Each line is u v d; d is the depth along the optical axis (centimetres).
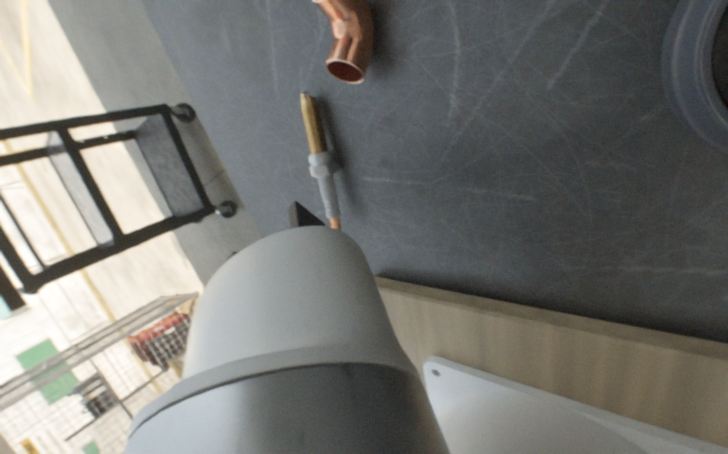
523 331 14.2
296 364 6.3
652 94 9.6
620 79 9.9
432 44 12.7
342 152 17.8
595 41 9.8
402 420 6.3
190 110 186.4
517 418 14.0
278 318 8.0
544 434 13.0
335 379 6.2
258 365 6.2
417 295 17.3
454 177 14.5
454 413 16.4
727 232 9.8
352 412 5.8
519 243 14.0
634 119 10.1
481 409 15.3
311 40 16.0
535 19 10.5
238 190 26.0
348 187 18.6
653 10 8.8
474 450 13.5
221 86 21.8
